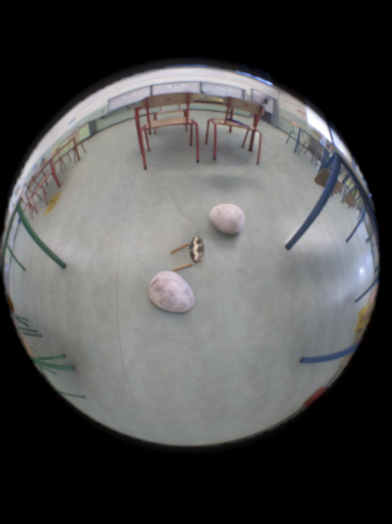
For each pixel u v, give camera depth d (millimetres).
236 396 427
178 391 458
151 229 794
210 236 775
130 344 555
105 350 527
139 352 542
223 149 1206
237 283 676
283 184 1009
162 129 1565
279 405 287
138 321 603
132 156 1172
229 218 659
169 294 523
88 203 912
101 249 747
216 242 761
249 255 733
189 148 1195
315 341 501
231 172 1018
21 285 563
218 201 878
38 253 741
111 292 653
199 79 1023
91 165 1218
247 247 751
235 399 417
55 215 906
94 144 1727
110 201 899
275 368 480
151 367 513
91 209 881
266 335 568
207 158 1104
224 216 668
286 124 2185
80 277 677
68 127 1128
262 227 805
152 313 621
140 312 621
